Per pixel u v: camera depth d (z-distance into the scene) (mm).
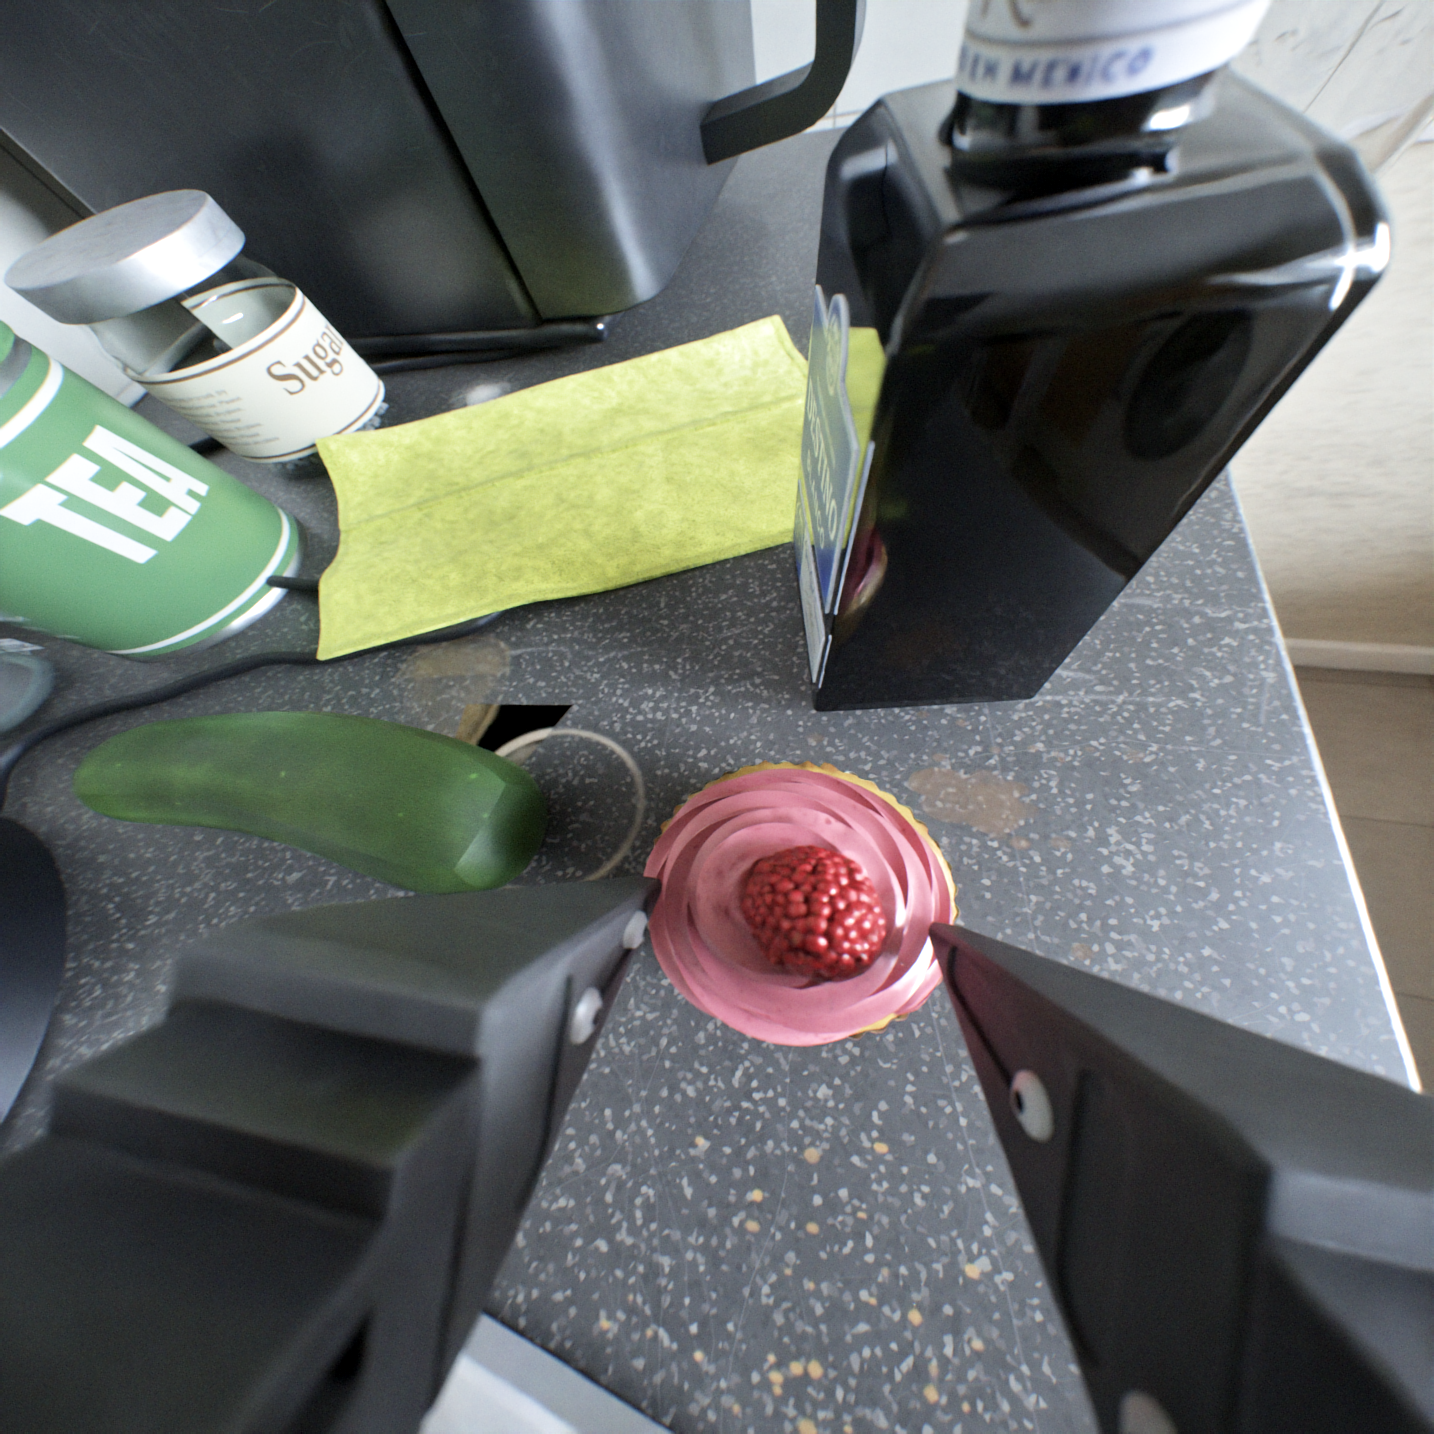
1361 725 907
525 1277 109
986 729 147
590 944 55
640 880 89
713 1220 108
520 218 208
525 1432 91
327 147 198
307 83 181
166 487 184
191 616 204
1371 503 611
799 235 299
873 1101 113
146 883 169
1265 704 137
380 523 233
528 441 240
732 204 333
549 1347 103
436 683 188
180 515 188
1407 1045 104
